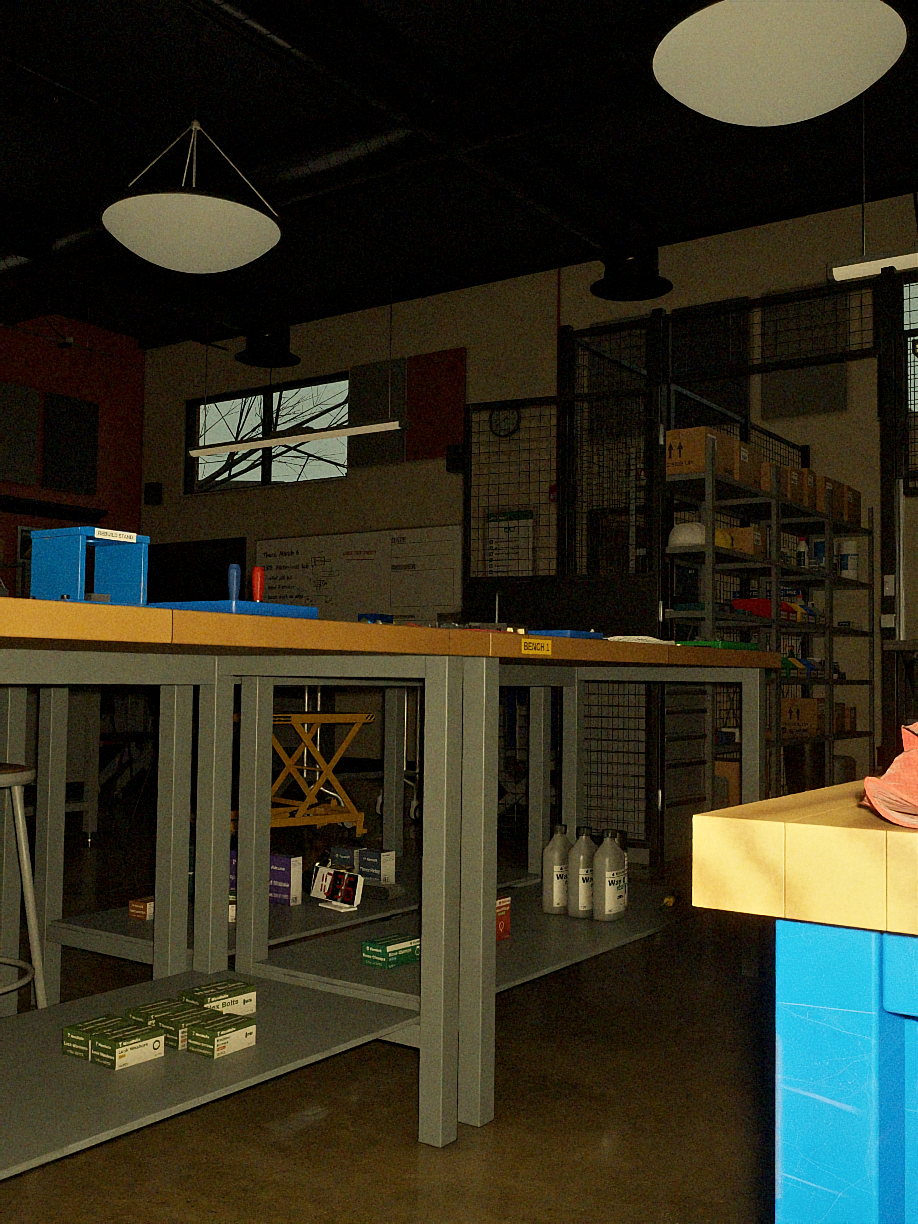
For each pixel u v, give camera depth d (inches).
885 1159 22.12
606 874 117.36
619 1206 72.78
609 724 214.40
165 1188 74.44
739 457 245.92
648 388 207.41
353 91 222.56
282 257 392.13
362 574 418.64
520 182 262.48
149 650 79.86
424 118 233.11
